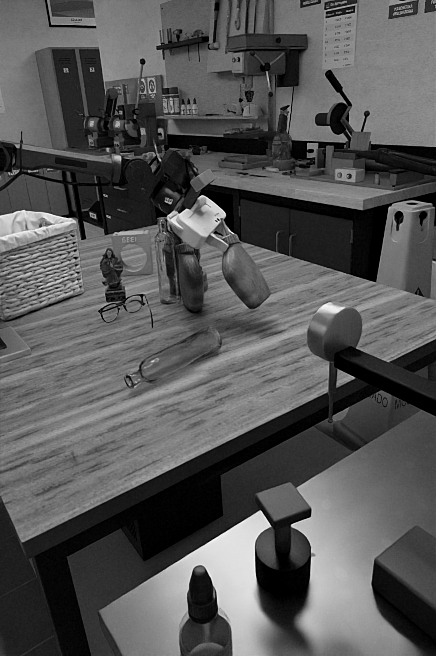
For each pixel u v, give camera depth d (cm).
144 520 119.9
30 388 95.9
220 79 327.9
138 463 74.5
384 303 123.9
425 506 58.7
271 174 244.0
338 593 49.2
